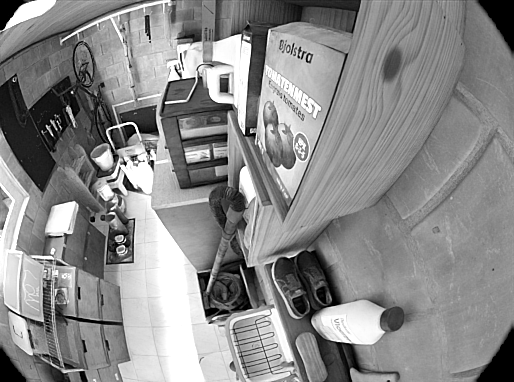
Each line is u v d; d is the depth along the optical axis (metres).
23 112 0.582
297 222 0.212
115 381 0.676
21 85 0.455
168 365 1.053
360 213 0.301
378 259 0.259
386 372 0.170
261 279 1.297
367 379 0.185
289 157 0.200
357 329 0.203
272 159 0.249
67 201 1.438
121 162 1.968
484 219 0.077
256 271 1.444
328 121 0.108
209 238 0.968
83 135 1.789
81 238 1.276
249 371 0.779
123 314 1.286
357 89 0.086
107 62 1.611
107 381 0.583
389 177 0.194
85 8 0.509
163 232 1.936
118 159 1.963
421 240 0.174
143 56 1.792
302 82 0.142
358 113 0.101
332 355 0.295
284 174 0.222
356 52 0.067
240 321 1.000
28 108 0.668
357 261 0.316
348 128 0.110
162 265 1.701
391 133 0.125
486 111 0.056
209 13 1.215
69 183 1.408
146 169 2.008
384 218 0.245
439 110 0.112
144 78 2.056
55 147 1.229
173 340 1.236
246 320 1.011
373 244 0.272
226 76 0.482
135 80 2.021
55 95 1.047
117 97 2.098
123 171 2.156
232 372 1.100
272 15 0.289
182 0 1.333
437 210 0.149
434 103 0.103
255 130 0.315
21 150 0.657
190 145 0.548
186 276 1.667
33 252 0.730
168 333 1.273
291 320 0.360
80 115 1.703
